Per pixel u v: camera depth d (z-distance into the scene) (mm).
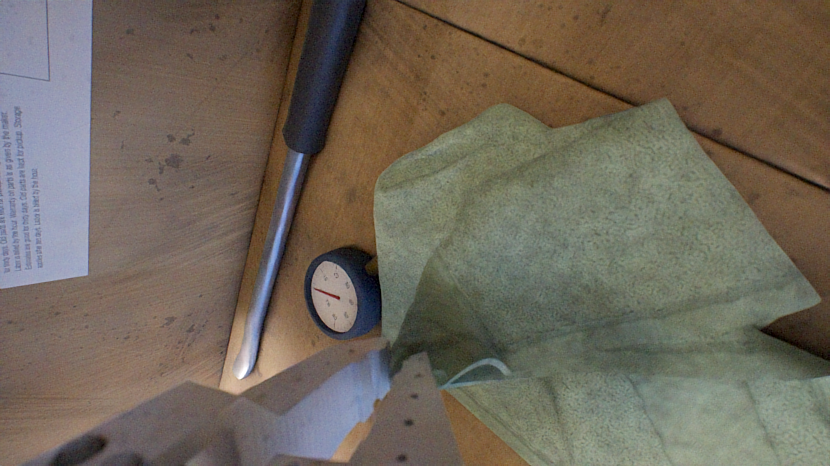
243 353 385
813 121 119
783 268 118
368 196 250
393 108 225
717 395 143
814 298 116
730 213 122
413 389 85
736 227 122
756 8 123
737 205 123
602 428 159
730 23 127
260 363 388
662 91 142
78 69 196
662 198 129
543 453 195
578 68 159
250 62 258
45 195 218
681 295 128
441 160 181
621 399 154
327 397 90
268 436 71
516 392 197
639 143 130
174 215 285
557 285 153
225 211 317
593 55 155
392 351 116
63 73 192
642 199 131
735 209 123
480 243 161
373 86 232
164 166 258
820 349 126
